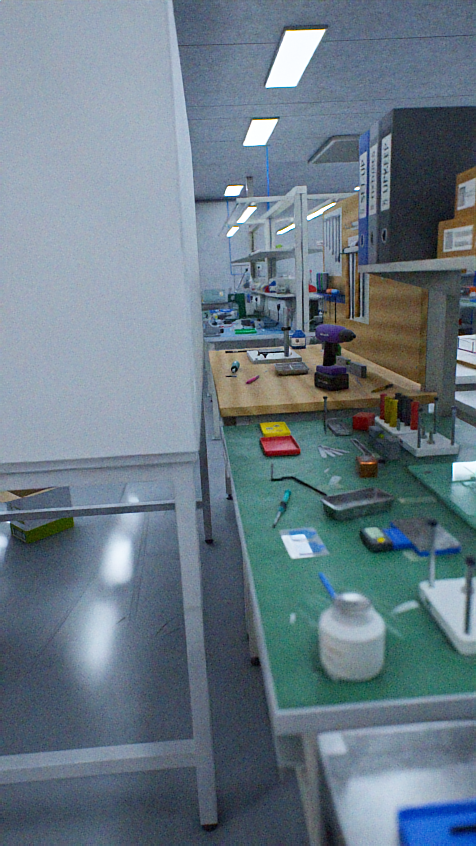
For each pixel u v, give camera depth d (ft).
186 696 5.851
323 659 2.184
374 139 4.563
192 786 4.832
